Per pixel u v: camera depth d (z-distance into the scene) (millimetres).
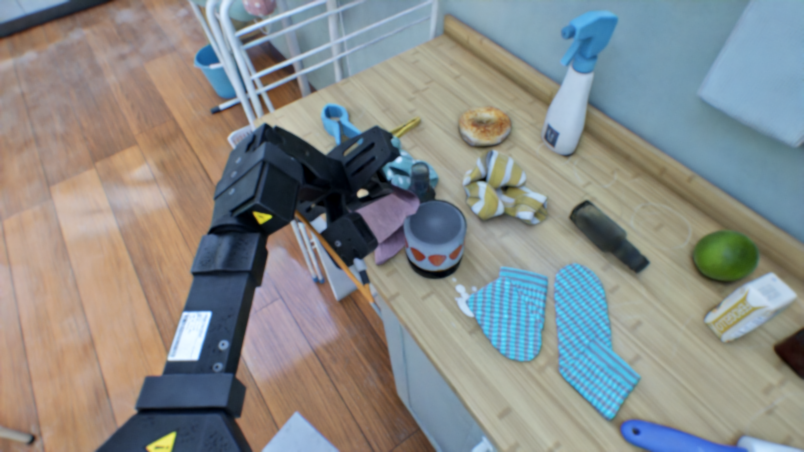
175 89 2287
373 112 863
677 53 613
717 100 553
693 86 617
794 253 599
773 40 472
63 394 1388
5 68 2480
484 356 572
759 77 499
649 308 599
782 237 603
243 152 386
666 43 619
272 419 1315
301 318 1501
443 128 827
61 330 1518
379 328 1466
